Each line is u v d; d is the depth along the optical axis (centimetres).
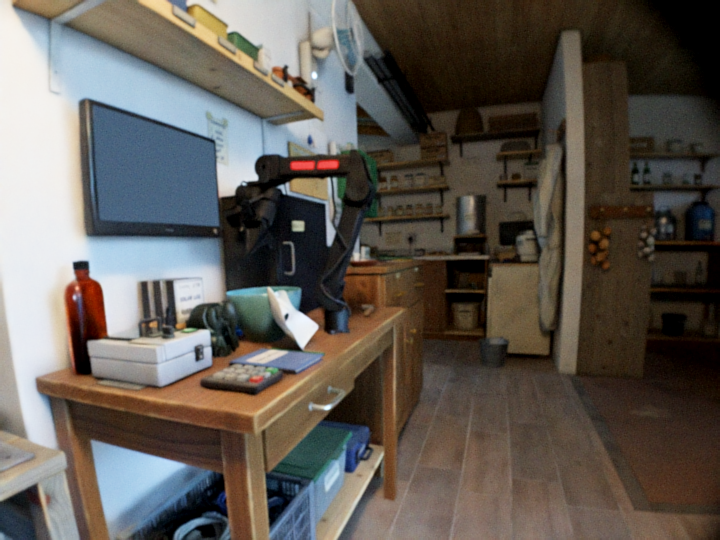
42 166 73.7
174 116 106.0
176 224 98.5
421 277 236.8
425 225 468.2
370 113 347.3
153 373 65.4
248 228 101.3
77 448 76.7
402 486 163.6
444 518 141.8
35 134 71.8
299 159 99.6
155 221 92.1
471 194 443.1
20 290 71.3
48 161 74.8
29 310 73.1
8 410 74.6
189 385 67.2
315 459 113.3
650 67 294.7
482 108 423.5
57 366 78.7
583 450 181.2
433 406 245.9
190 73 104.4
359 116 371.8
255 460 60.2
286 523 91.3
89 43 80.3
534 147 409.8
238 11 129.1
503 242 437.9
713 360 297.8
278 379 66.8
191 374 73.4
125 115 82.4
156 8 71.7
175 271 109.2
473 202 409.8
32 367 73.8
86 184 76.6
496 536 130.0
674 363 299.2
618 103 249.2
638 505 136.3
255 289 107.6
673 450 171.0
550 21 244.0
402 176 469.6
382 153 446.3
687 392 237.8
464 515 142.6
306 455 115.5
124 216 84.0
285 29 159.3
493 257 444.5
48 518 62.1
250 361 76.8
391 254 477.5
